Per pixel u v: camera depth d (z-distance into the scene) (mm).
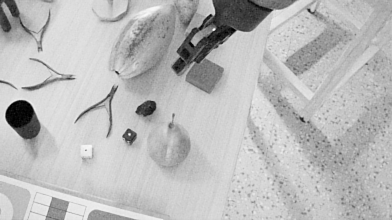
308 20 1789
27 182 638
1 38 766
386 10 945
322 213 1409
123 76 713
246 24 526
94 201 639
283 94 1605
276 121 1550
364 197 1451
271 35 1726
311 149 1514
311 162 1491
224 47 810
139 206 656
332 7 1673
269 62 1503
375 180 1485
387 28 1496
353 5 1868
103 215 631
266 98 1588
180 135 634
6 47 758
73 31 790
